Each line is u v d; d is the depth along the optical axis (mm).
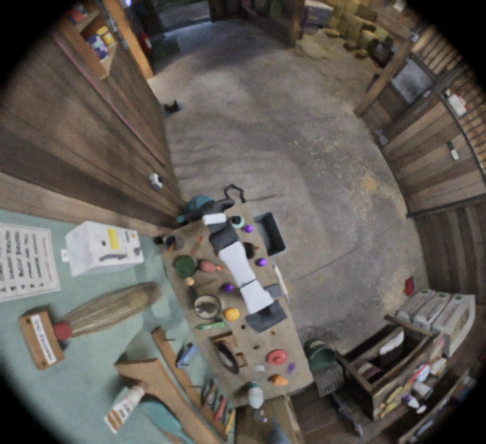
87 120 434
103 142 547
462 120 1277
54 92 236
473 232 778
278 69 2064
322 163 1803
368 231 1691
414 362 691
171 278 793
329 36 2391
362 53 2057
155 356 421
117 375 249
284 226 1709
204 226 826
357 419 735
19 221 155
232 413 524
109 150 589
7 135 113
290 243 1685
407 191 1594
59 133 289
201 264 752
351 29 1949
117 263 348
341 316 1568
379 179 1780
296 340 743
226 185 1772
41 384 81
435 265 1403
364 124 1906
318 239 1687
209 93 1977
